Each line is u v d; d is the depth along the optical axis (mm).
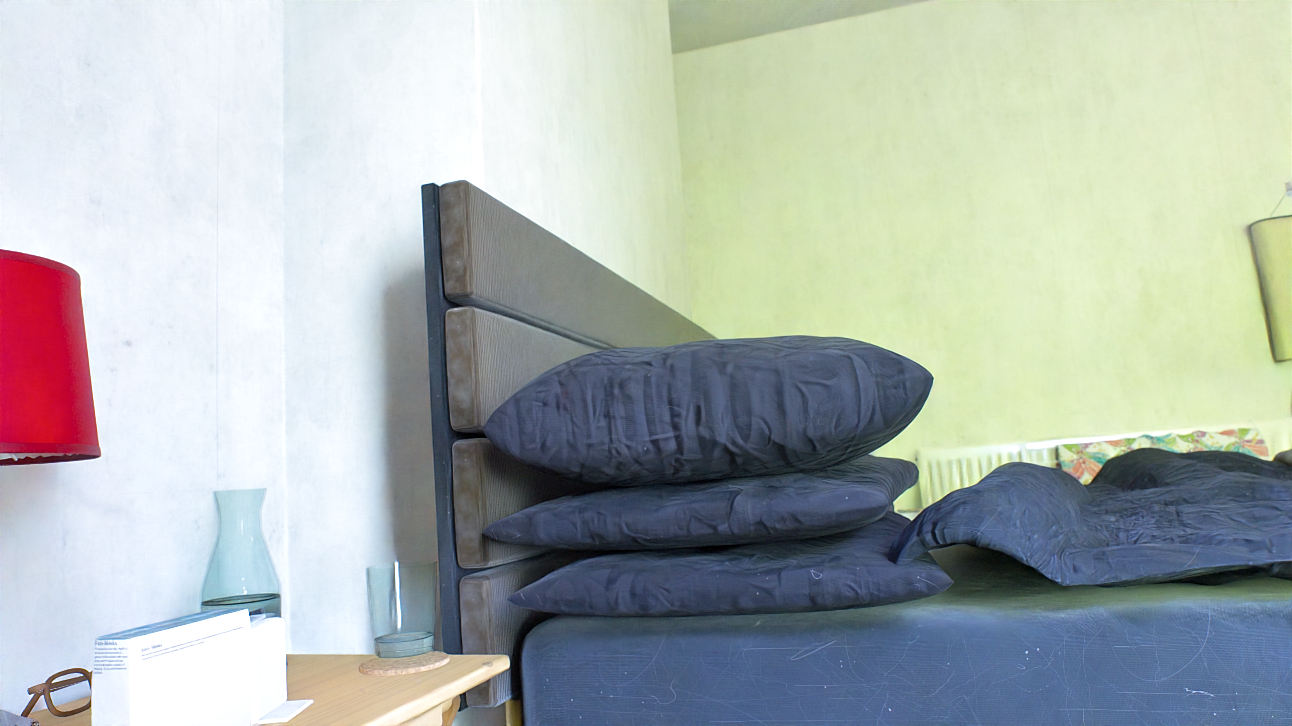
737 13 3169
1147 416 2803
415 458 1249
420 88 1318
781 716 870
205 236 1207
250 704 649
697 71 3412
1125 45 2947
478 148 1275
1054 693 798
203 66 1234
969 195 3051
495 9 1373
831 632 875
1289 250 2626
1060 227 2948
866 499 800
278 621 739
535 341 1191
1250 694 750
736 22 3234
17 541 897
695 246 3334
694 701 898
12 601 884
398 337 1280
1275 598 786
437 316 1038
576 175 1663
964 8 3127
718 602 857
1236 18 2849
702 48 3417
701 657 902
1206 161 2831
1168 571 759
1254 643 755
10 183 931
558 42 1644
